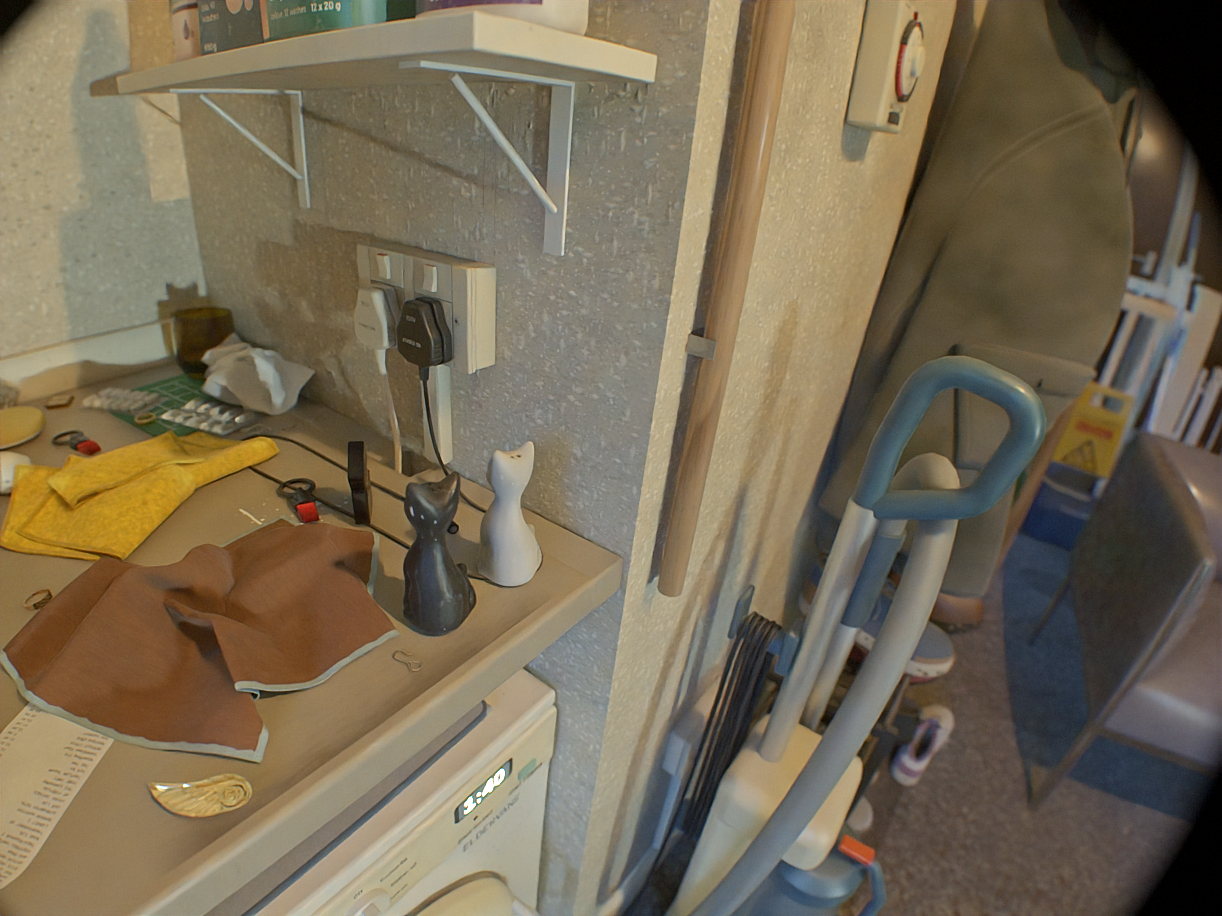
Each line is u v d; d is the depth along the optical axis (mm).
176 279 826
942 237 762
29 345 710
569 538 537
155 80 450
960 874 1138
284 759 334
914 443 830
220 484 578
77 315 743
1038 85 632
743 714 789
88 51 627
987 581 904
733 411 575
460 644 421
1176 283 2414
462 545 519
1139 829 1188
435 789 537
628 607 554
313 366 738
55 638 379
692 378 479
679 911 885
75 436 623
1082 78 607
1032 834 1209
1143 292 2537
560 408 506
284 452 640
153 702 356
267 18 364
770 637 672
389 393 582
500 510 452
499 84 427
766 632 677
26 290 685
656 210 390
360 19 336
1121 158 635
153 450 569
